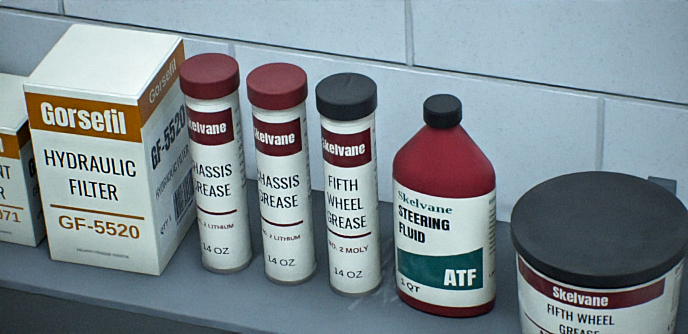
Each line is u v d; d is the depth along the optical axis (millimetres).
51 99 1862
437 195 1789
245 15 1989
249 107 2055
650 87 1865
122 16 2047
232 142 1868
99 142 1875
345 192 1834
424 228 1818
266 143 1834
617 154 1923
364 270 1889
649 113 1882
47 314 2348
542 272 1746
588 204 1806
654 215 1785
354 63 1974
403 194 1813
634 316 1748
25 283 1954
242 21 1994
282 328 1871
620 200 1809
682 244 1742
